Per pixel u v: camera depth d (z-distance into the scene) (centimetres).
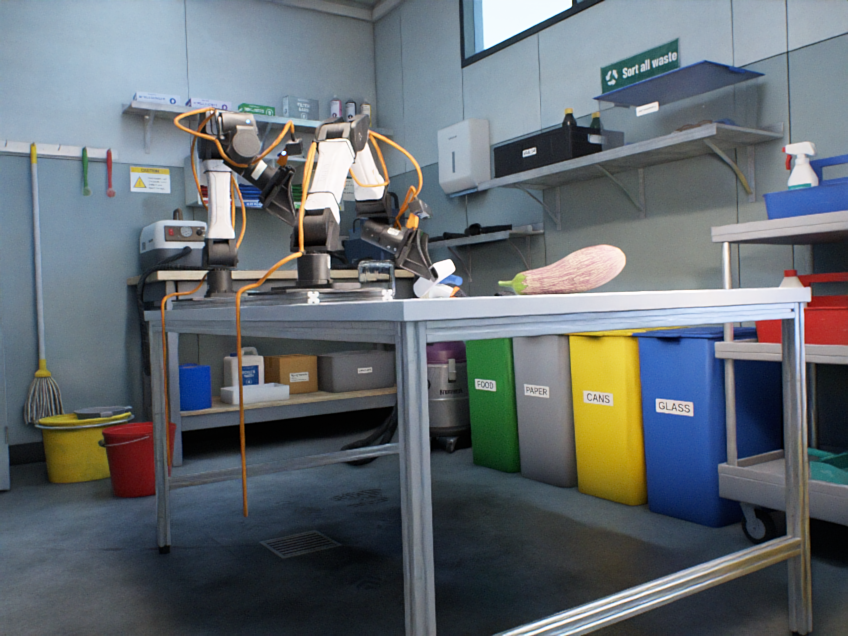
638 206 297.7
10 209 363.0
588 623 118.6
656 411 243.2
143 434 288.7
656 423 243.5
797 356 149.6
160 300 357.7
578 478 275.4
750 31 257.2
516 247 351.9
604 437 263.1
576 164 278.7
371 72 472.2
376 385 419.5
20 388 364.8
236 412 362.5
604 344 260.6
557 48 336.1
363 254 422.5
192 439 409.0
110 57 388.2
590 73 320.0
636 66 298.5
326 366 410.7
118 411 332.2
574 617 116.4
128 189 392.6
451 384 355.3
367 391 408.5
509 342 307.3
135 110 385.7
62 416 338.9
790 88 246.0
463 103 396.7
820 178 215.1
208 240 185.7
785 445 152.0
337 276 384.9
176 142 406.2
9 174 362.9
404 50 443.7
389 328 103.7
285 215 165.6
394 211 432.0
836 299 208.5
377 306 104.2
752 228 203.6
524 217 359.1
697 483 231.5
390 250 180.4
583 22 322.3
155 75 400.4
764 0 252.5
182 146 407.9
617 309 120.4
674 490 239.0
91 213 382.7
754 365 235.8
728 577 137.1
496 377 312.4
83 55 381.2
